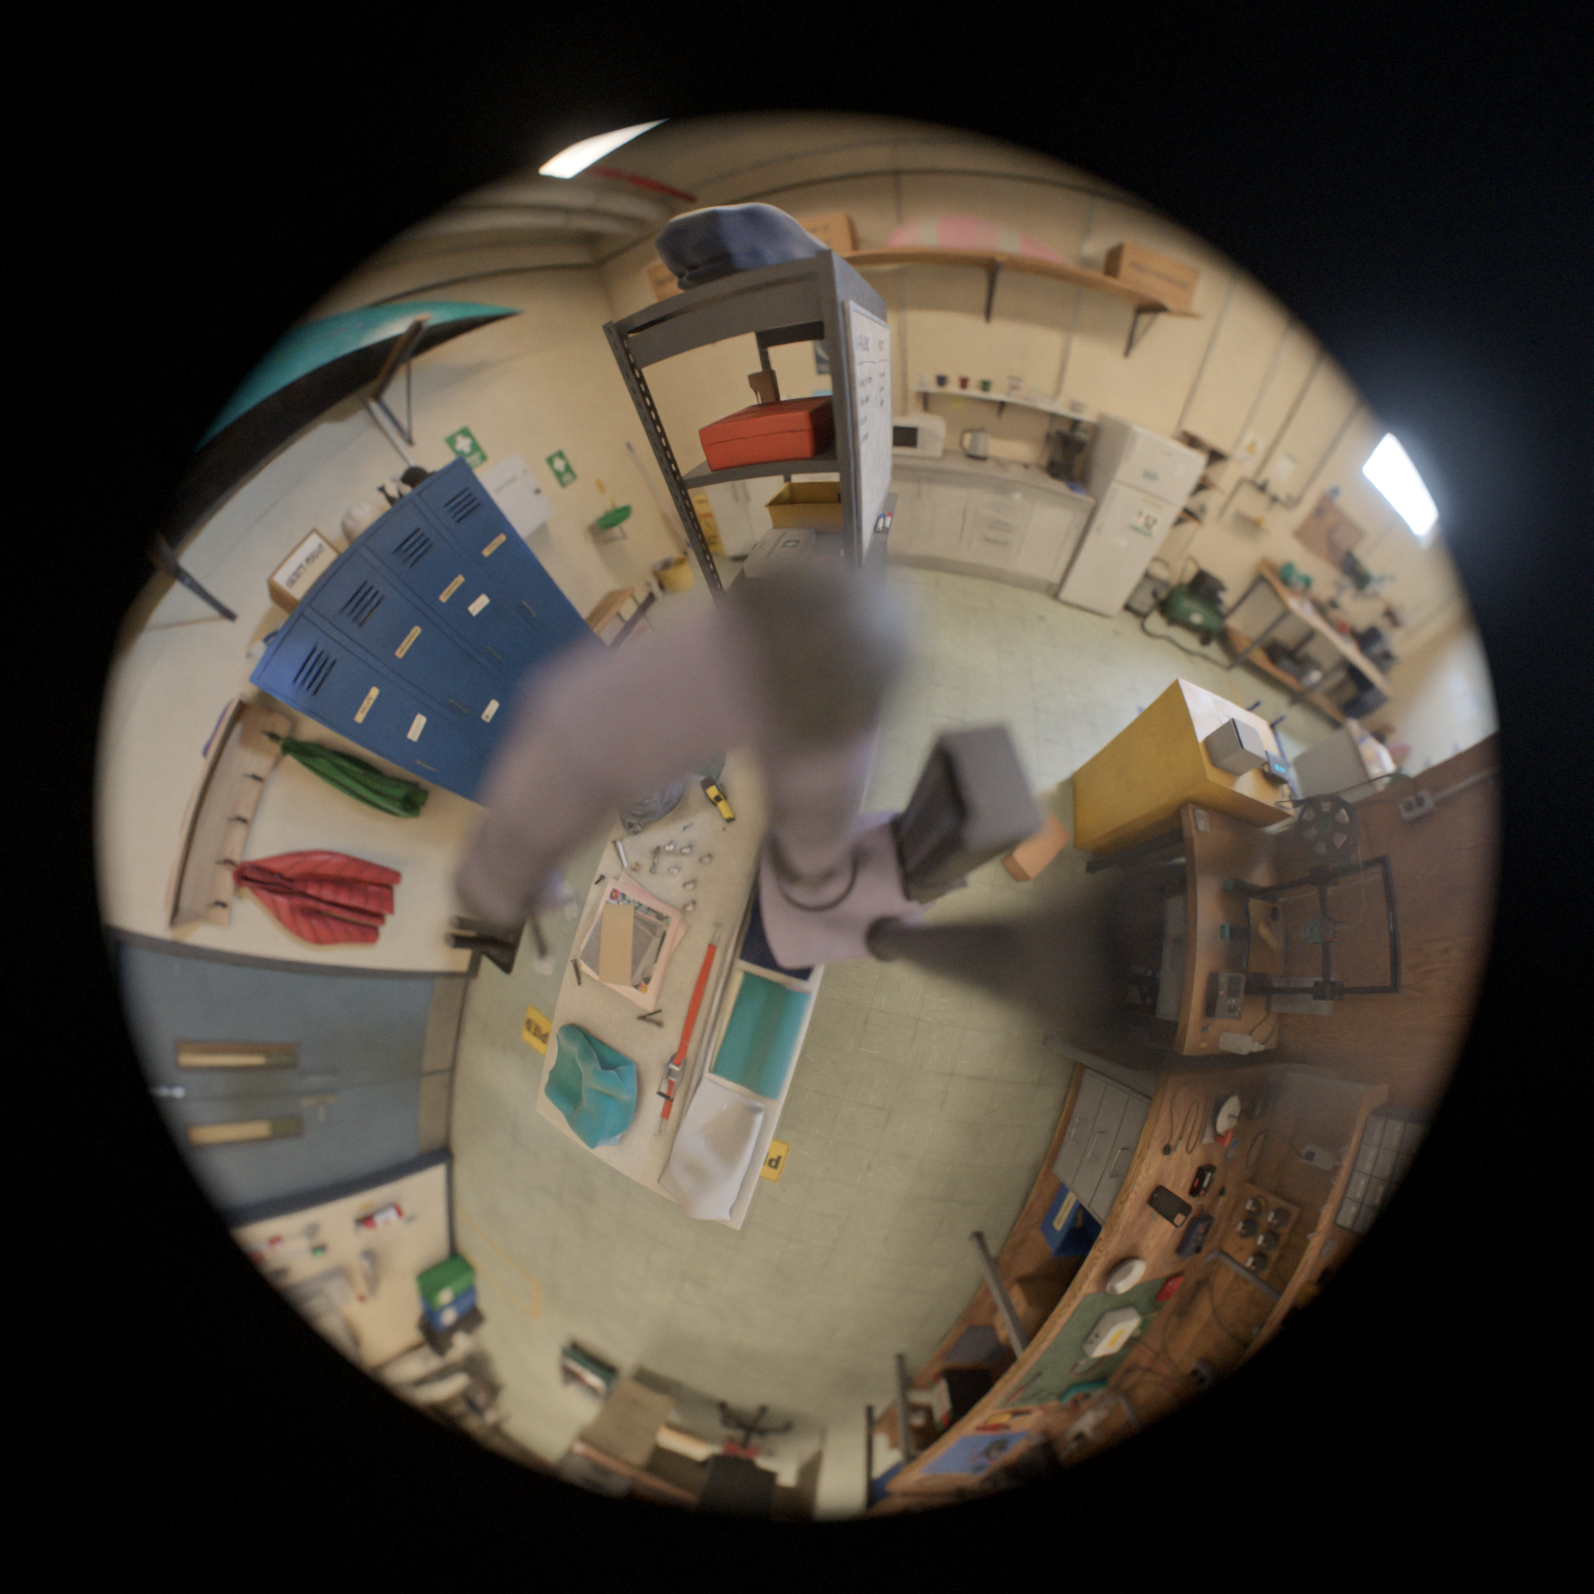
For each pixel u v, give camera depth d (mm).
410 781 1103
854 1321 655
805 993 735
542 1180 1105
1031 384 938
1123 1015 57
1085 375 709
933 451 1456
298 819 590
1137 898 56
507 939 1652
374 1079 821
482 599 1008
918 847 503
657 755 120
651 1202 1061
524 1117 1274
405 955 1150
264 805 427
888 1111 1159
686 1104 664
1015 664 1856
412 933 1206
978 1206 884
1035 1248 599
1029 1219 678
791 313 236
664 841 950
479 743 1223
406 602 693
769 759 196
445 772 1077
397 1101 920
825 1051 1303
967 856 341
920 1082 1187
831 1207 998
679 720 114
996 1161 967
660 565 2503
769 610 101
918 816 477
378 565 526
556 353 728
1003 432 1338
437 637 876
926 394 1266
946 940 158
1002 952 87
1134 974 74
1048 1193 713
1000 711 1752
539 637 1381
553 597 1369
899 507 1846
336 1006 721
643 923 849
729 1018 753
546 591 1314
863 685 112
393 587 619
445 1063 1350
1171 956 58
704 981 787
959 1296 646
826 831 270
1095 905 73
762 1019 740
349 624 512
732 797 965
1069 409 972
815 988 756
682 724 115
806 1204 1018
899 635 109
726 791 975
